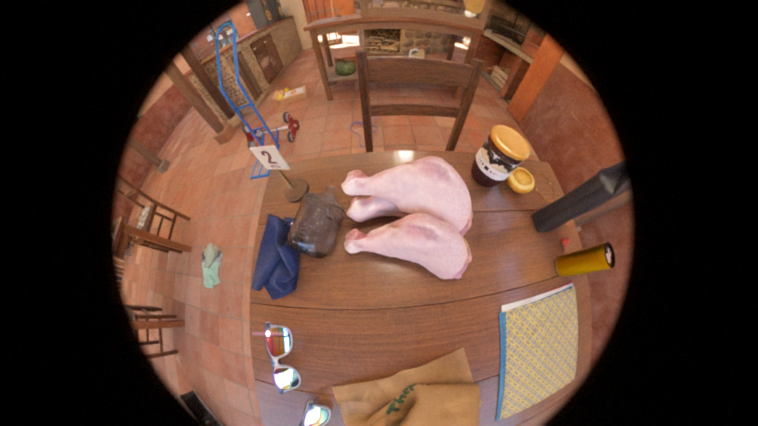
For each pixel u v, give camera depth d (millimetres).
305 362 238
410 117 1475
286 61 2221
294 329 259
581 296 227
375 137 1388
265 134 1539
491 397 189
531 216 304
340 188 348
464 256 215
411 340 247
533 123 1220
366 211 269
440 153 370
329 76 1458
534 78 962
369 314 265
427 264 239
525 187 293
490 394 192
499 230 301
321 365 236
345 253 302
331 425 190
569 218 206
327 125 1488
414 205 229
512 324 233
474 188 335
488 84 1822
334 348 247
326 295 279
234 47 578
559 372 172
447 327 249
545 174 346
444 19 773
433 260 224
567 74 587
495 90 1758
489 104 1595
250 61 1356
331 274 291
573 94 629
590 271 171
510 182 312
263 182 1299
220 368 778
